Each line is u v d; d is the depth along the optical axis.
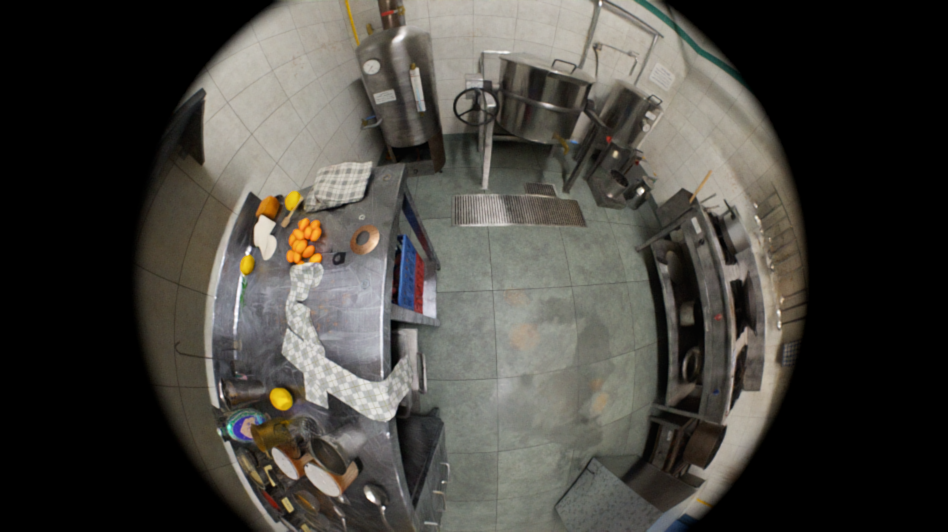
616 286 1.190
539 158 1.573
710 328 0.501
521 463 0.828
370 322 0.311
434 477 0.428
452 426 0.935
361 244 0.358
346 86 0.683
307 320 0.294
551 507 0.626
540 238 1.302
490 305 1.166
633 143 0.899
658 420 0.707
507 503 0.687
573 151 1.645
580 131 1.392
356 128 0.985
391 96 0.724
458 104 1.229
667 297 0.952
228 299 0.271
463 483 0.776
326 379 0.271
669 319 0.902
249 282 0.333
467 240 1.297
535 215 1.357
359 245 0.349
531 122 0.846
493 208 1.373
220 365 0.181
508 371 1.044
